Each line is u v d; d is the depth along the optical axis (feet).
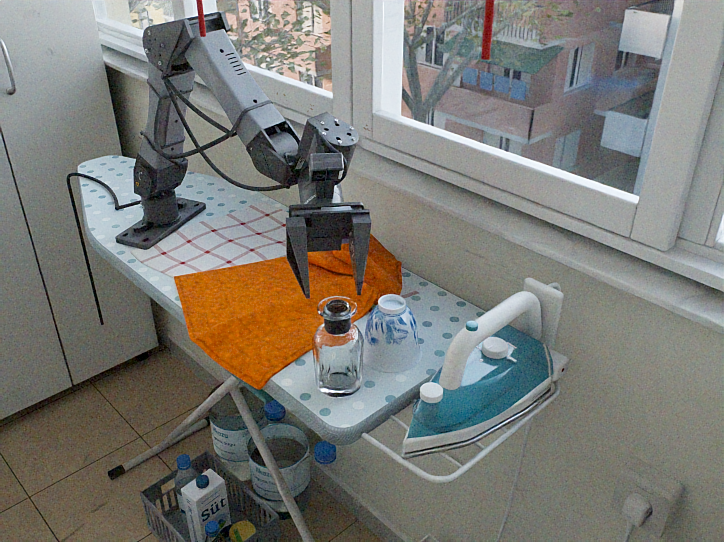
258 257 4.090
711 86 2.645
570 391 3.706
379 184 4.245
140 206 4.668
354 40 3.944
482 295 3.935
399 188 3.877
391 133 3.996
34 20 5.603
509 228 3.449
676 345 3.135
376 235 4.447
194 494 5.421
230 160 5.462
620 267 3.132
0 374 6.582
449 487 4.864
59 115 6.029
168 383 7.518
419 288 3.803
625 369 3.390
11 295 6.357
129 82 6.286
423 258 4.193
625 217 3.085
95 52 6.033
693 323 3.034
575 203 3.251
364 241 3.055
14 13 5.485
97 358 7.258
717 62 2.596
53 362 6.921
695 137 2.738
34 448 6.722
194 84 5.500
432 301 3.696
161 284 3.848
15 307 6.428
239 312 3.589
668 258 2.989
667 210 2.927
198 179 5.035
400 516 5.512
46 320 6.693
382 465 5.432
